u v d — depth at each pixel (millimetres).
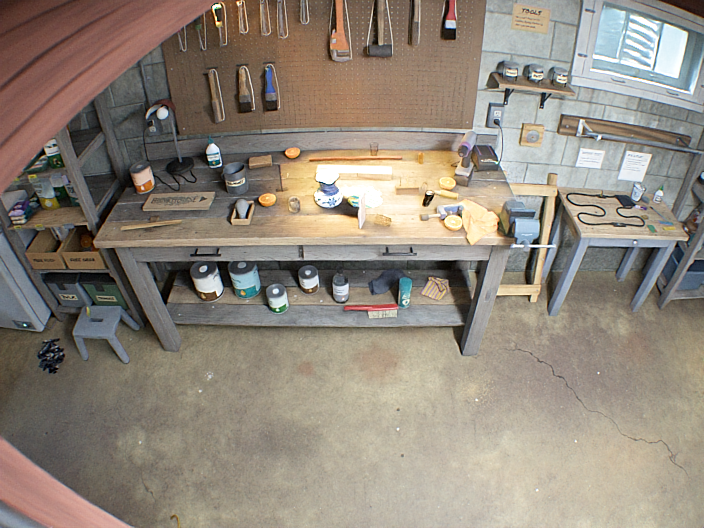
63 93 190
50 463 1799
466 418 2097
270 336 2485
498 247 1819
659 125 2002
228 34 1753
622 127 2007
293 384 2259
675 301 2593
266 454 1969
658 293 2655
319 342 2456
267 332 2506
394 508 1774
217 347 2424
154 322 2204
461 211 1778
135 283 1993
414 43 1754
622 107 1965
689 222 2331
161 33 302
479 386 2229
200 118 2053
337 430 2069
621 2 1530
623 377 2197
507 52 1824
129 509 1693
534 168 2272
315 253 1853
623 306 2585
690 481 1656
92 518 231
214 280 2357
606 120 2016
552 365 2297
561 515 1673
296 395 2212
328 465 1934
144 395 2173
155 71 1877
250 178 2024
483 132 2136
